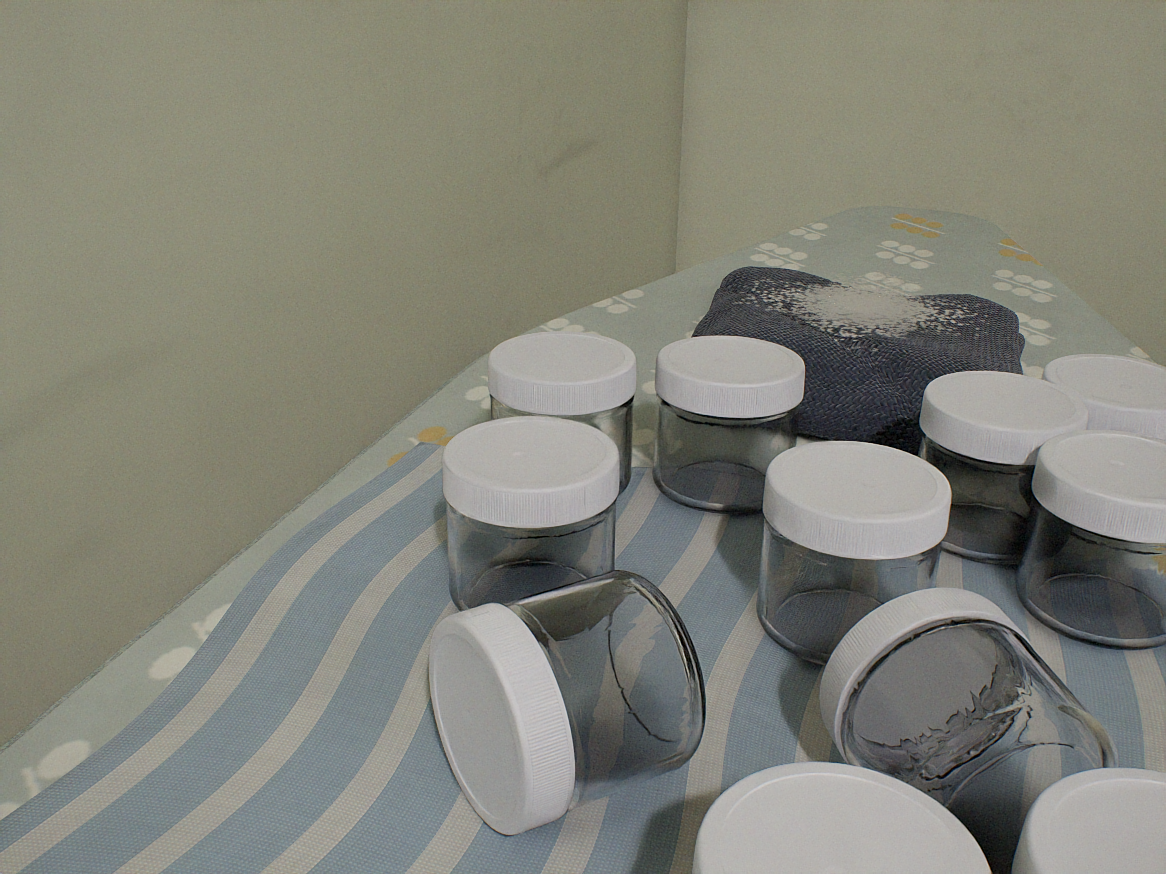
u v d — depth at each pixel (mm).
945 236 818
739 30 1127
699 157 1188
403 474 487
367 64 609
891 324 575
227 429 545
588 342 474
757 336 537
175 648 379
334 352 624
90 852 299
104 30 433
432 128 687
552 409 438
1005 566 429
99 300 454
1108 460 386
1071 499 370
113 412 471
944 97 1088
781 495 362
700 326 579
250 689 359
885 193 1140
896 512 352
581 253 961
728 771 331
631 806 318
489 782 302
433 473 488
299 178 568
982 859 229
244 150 524
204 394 525
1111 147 1056
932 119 1099
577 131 909
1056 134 1068
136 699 355
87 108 432
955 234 823
